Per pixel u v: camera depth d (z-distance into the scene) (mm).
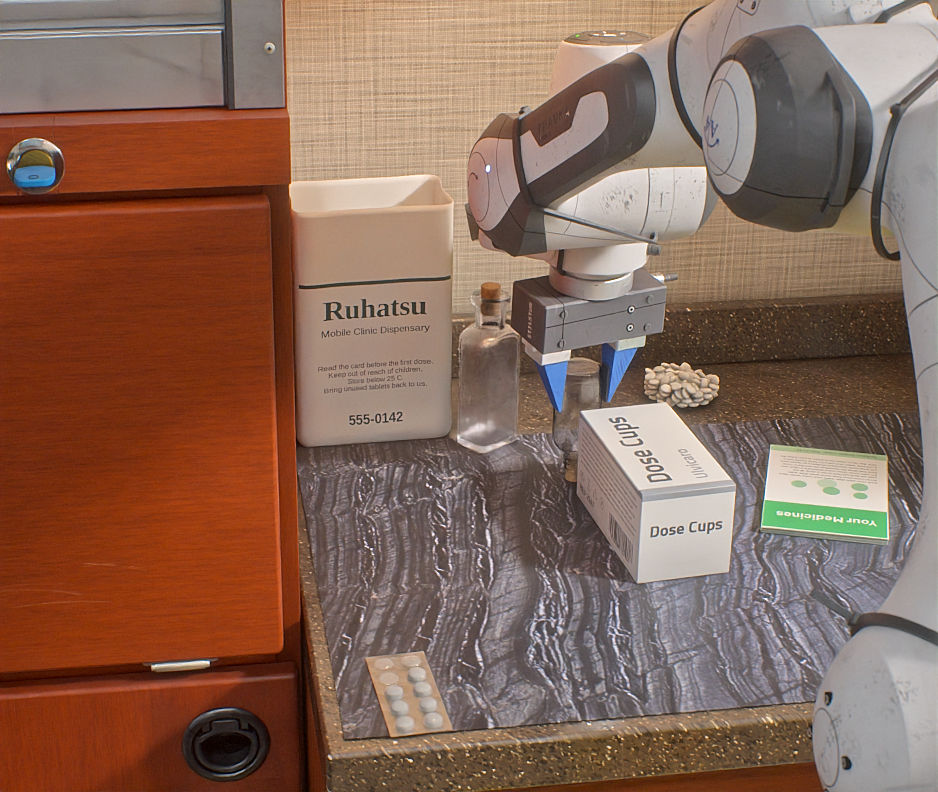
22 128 1188
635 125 1162
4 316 1237
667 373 1738
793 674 1324
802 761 1296
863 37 957
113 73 1208
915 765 782
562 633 1369
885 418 1708
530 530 1508
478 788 1261
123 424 1282
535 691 1300
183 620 1352
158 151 1208
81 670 1379
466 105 1690
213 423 1293
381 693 1293
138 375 1269
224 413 1291
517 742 1251
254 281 1255
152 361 1267
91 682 1371
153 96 1219
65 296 1238
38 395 1263
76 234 1222
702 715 1279
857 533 1497
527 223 1307
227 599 1351
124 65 1207
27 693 1358
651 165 1195
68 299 1239
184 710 1383
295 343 1605
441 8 1650
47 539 1308
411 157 1701
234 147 1216
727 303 1800
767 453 1640
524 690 1301
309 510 1532
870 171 929
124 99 1216
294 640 1397
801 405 1734
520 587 1427
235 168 1221
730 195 973
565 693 1299
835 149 922
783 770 1319
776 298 1814
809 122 924
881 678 798
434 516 1527
